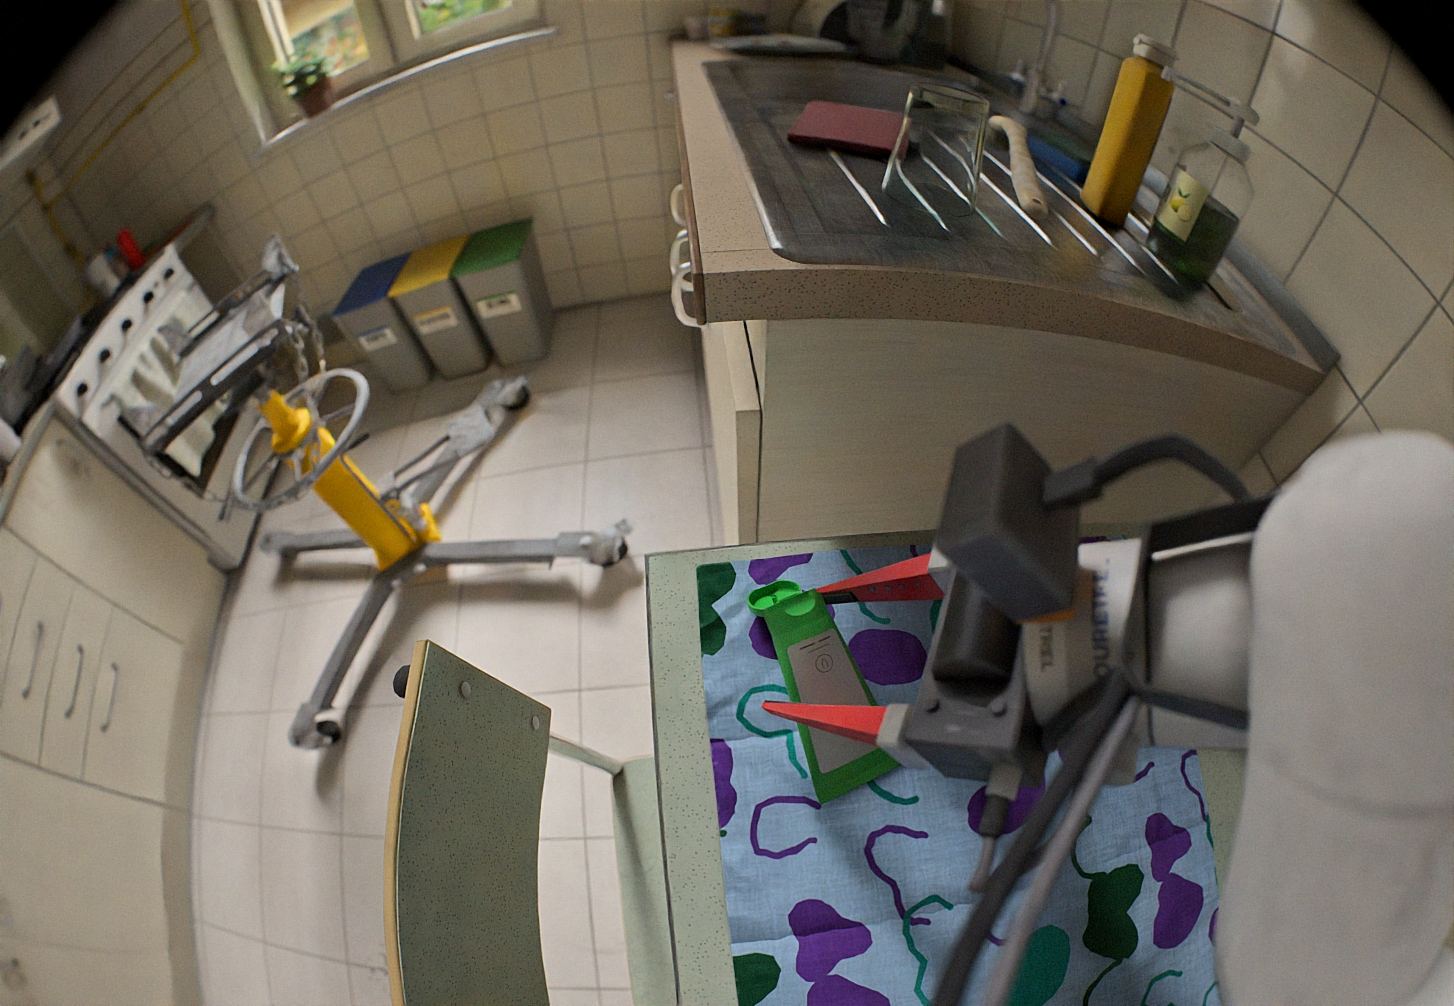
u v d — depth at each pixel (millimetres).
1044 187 341
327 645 1142
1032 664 166
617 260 1463
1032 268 255
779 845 283
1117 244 299
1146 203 355
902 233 277
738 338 385
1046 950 250
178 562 965
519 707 357
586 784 1023
